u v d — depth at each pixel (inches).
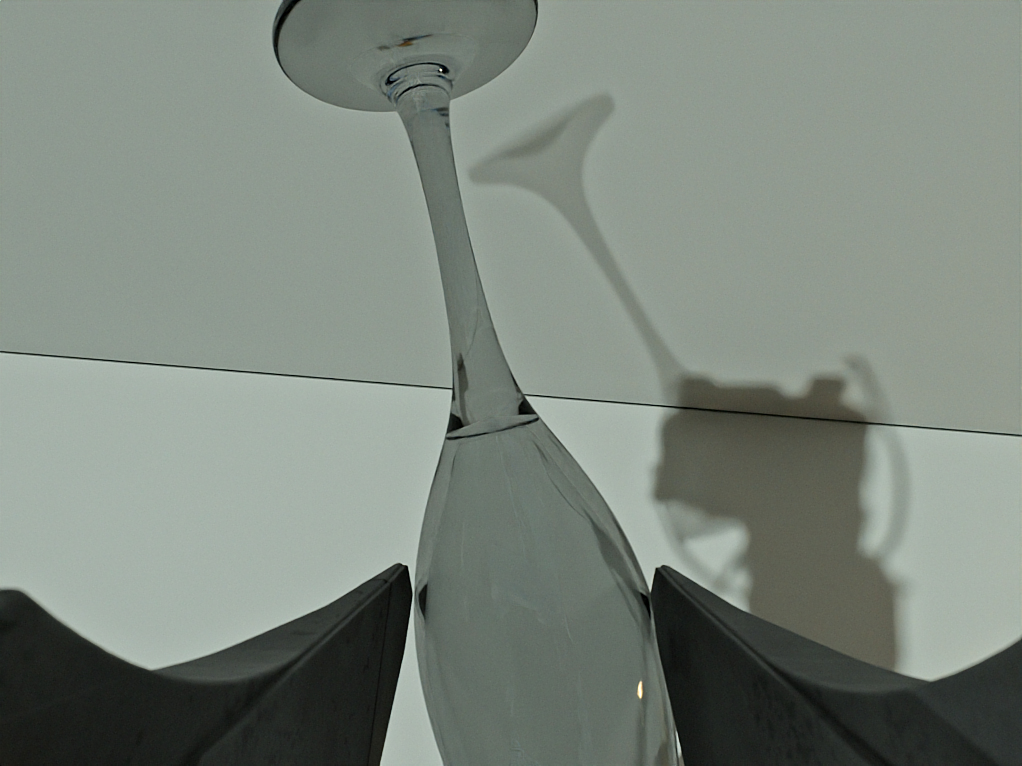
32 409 18.89
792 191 10.57
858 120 9.19
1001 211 10.57
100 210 12.69
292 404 18.95
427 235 12.50
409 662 16.38
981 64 8.24
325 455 18.38
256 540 17.50
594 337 15.58
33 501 17.90
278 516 17.74
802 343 14.98
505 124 9.82
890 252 11.75
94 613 16.82
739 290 13.26
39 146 11.18
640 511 17.79
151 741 2.20
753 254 12.15
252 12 8.48
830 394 17.28
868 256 11.91
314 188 11.54
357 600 4.57
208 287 15.03
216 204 12.20
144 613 16.82
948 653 16.46
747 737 3.60
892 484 18.07
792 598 16.95
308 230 12.69
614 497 17.93
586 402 18.97
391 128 10.09
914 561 17.30
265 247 13.35
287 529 17.61
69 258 14.41
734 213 11.17
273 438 18.57
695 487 18.04
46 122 10.64
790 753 3.05
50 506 17.85
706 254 12.28
